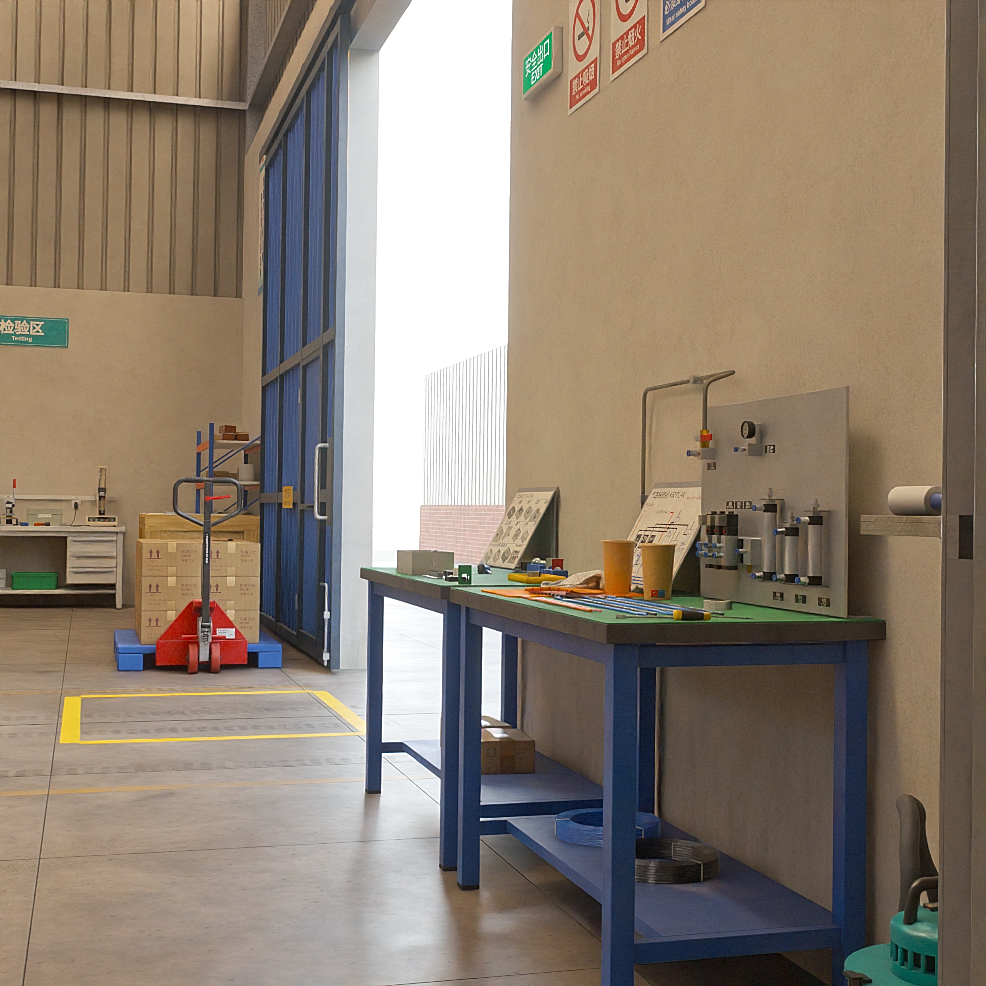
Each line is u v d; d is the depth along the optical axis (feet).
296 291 34.260
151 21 48.316
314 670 28.772
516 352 17.449
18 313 46.434
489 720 15.964
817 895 10.103
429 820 15.024
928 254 8.903
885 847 9.261
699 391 12.204
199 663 28.361
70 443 46.843
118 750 19.066
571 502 15.374
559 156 15.973
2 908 11.545
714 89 12.015
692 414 12.337
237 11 49.100
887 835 9.240
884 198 9.409
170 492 47.728
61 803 15.634
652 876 10.341
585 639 9.446
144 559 28.559
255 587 29.174
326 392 29.721
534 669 16.532
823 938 9.265
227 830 14.435
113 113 47.894
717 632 8.955
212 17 48.858
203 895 12.010
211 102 48.264
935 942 6.826
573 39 15.533
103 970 10.039
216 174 48.890
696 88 12.375
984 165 3.222
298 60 36.531
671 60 12.921
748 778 11.180
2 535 43.967
